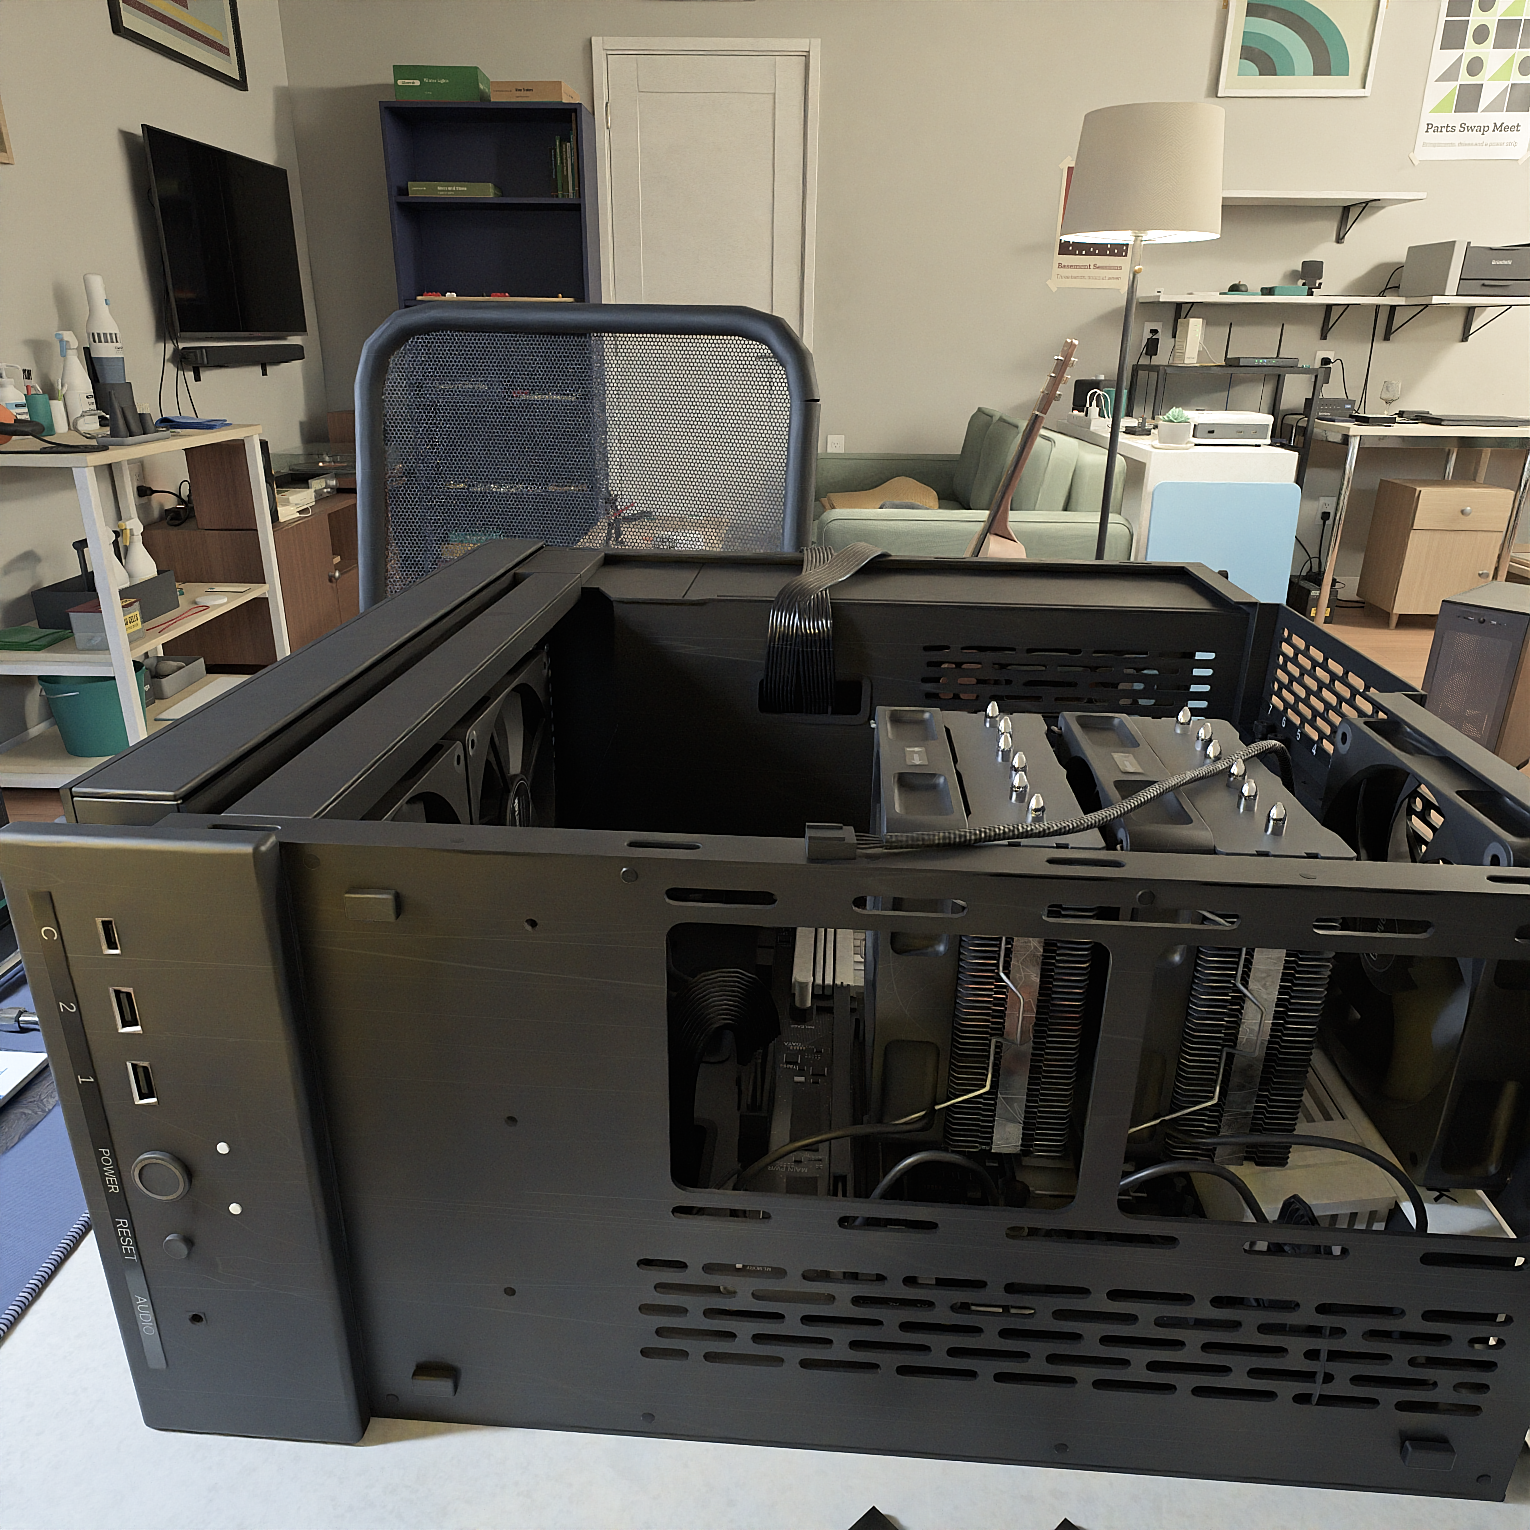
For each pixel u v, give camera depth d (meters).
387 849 0.295
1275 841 0.336
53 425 2.741
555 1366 0.358
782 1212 0.329
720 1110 0.478
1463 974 0.337
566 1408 0.365
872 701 0.619
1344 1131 0.391
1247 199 4.136
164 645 3.383
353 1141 0.331
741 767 0.639
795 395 0.998
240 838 0.288
